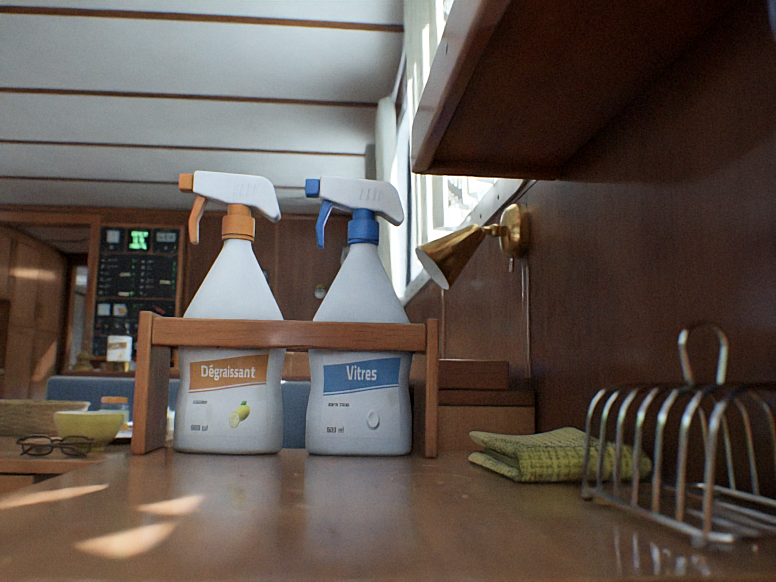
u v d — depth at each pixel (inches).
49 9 83.52
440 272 34.86
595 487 15.83
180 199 172.92
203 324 23.83
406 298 82.90
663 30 17.49
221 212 183.50
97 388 95.64
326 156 138.51
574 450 18.33
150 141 131.10
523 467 17.80
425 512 13.69
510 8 16.66
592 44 18.33
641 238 21.07
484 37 17.17
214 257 181.92
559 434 22.78
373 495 15.70
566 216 27.92
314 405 24.75
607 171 23.84
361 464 21.79
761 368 14.94
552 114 23.16
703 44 17.67
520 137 25.38
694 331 17.81
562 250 28.29
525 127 24.39
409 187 100.58
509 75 20.31
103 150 136.51
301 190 163.27
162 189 164.07
